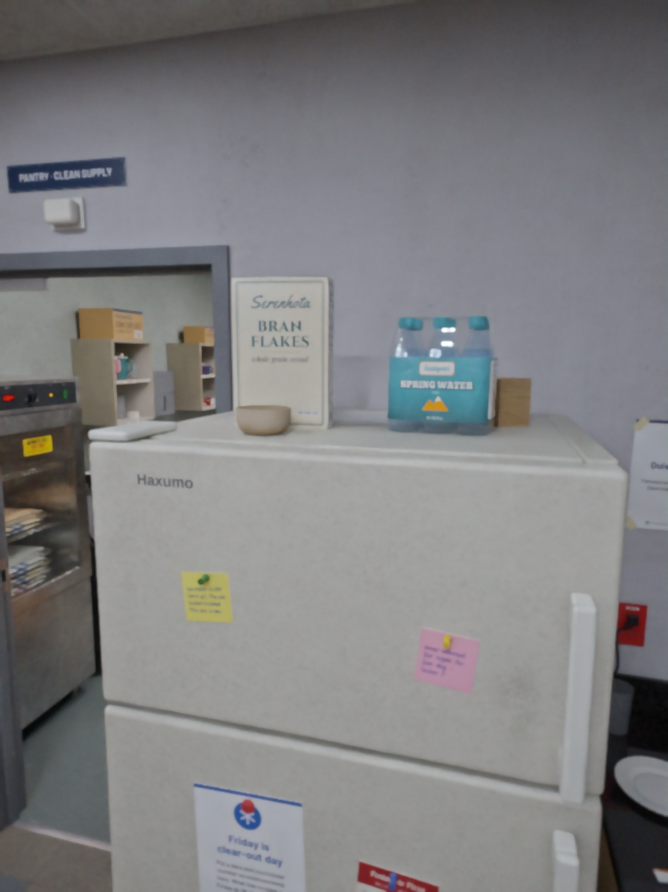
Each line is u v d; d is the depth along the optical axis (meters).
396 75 1.481
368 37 1.485
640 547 1.499
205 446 0.929
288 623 0.920
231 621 0.946
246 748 0.978
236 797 0.997
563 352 1.476
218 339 1.710
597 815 0.835
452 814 0.895
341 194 1.562
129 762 1.050
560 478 0.775
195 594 0.957
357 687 0.905
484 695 0.851
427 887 0.925
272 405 1.108
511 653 0.831
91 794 2.476
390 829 0.928
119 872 1.095
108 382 3.785
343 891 0.969
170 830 1.048
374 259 1.565
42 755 2.712
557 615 0.805
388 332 1.586
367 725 0.910
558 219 1.432
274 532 0.902
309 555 0.892
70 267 1.804
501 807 0.871
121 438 0.954
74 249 1.805
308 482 0.873
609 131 1.376
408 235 1.532
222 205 1.656
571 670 0.757
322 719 0.930
